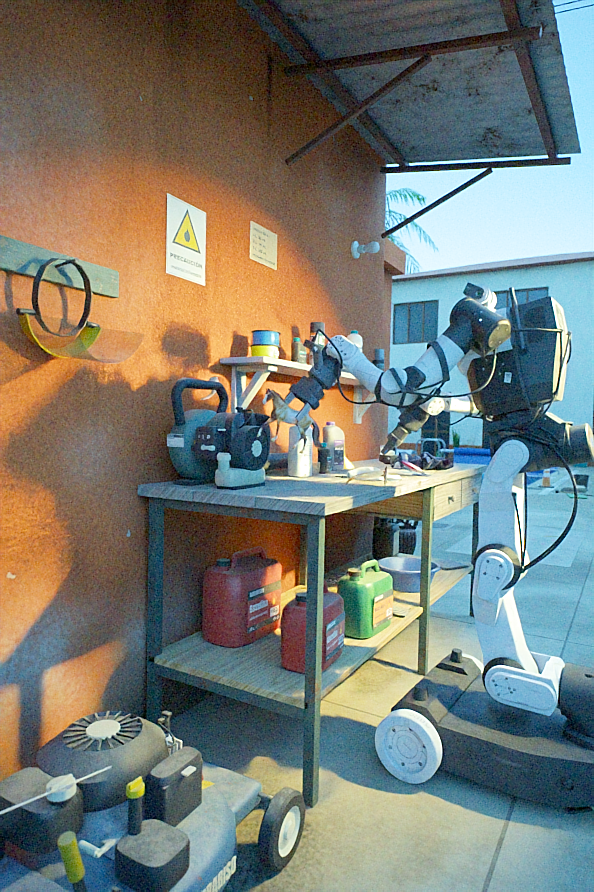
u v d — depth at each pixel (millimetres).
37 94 1501
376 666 2537
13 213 1456
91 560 1711
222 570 1969
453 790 1683
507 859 1418
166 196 1920
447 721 1740
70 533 1643
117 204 1743
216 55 2112
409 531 4515
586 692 1638
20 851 1206
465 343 1605
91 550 1709
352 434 3262
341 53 2433
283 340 2588
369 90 2704
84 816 1179
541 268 17221
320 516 1562
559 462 1689
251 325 2370
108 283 1695
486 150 3151
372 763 1808
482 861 1410
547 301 1644
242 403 2259
